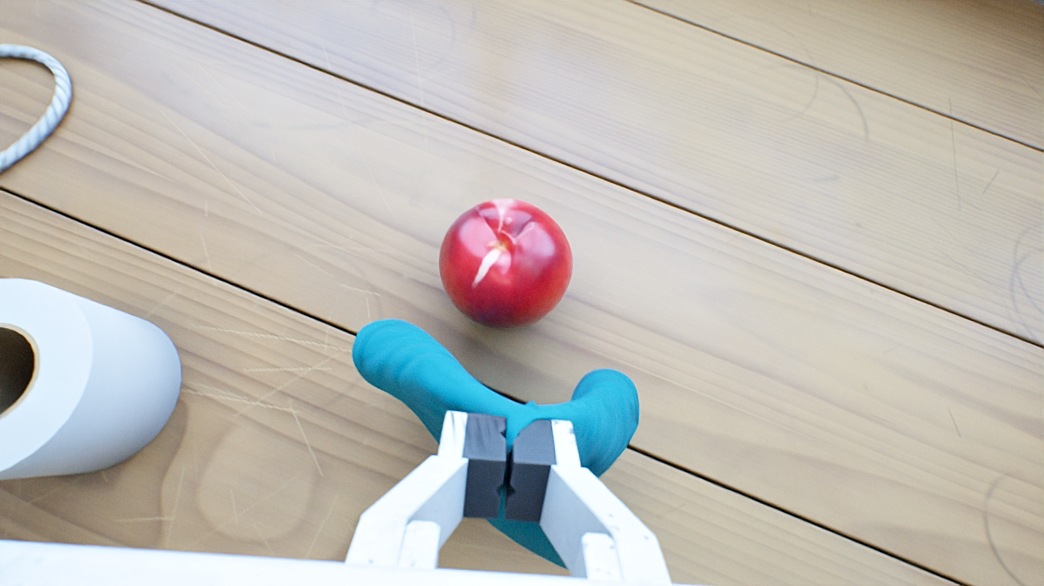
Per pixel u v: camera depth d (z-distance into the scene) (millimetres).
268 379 252
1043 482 265
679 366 271
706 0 359
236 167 288
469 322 270
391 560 71
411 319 268
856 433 266
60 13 313
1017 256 309
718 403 266
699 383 268
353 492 239
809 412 268
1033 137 341
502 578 64
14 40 304
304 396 251
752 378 271
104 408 200
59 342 193
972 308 295
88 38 309
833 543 248
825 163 321
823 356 279
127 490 232
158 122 294
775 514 250
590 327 274
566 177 303
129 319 232
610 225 295
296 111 303
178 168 285
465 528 237
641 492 248
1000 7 379
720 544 243
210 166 287
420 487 86
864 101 340
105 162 283
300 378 254
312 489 238
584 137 313
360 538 74
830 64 348
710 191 307
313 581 60
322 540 231
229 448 241
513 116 314
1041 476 266
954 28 368
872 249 303
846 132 330
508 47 331
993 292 300
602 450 150
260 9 326
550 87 324
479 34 333
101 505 229
